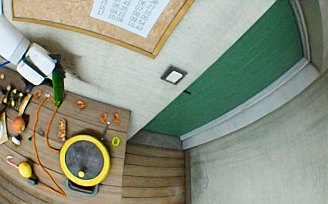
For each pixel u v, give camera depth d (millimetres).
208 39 344
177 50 390
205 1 239
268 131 764
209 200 1005
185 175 1536
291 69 575
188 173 1502
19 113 317
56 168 348
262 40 485
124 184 1118
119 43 349
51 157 360
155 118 1339
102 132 575
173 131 1689
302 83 484
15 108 306
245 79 779
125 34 329
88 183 354
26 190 408
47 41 301
